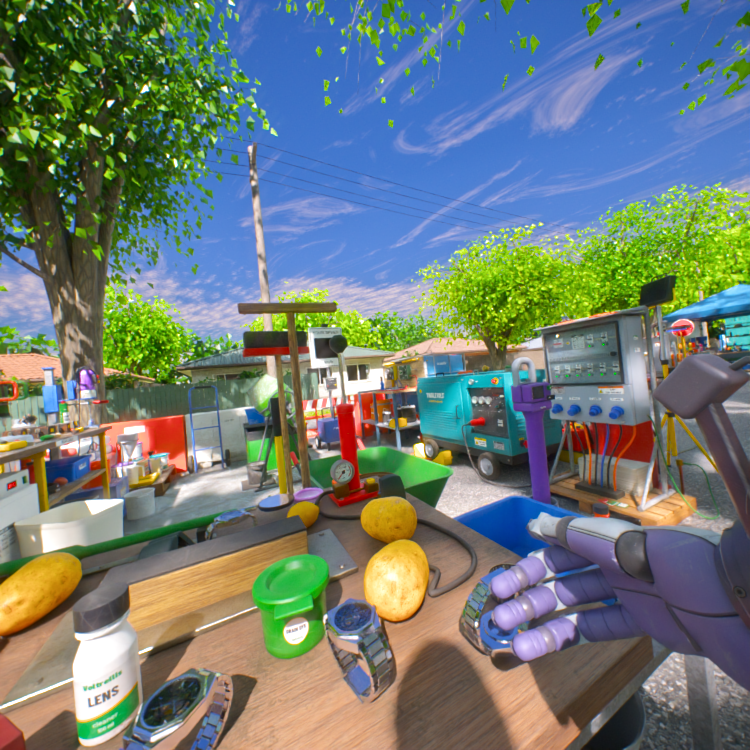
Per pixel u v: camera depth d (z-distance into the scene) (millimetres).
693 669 732
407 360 4817
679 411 138
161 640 345
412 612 334
